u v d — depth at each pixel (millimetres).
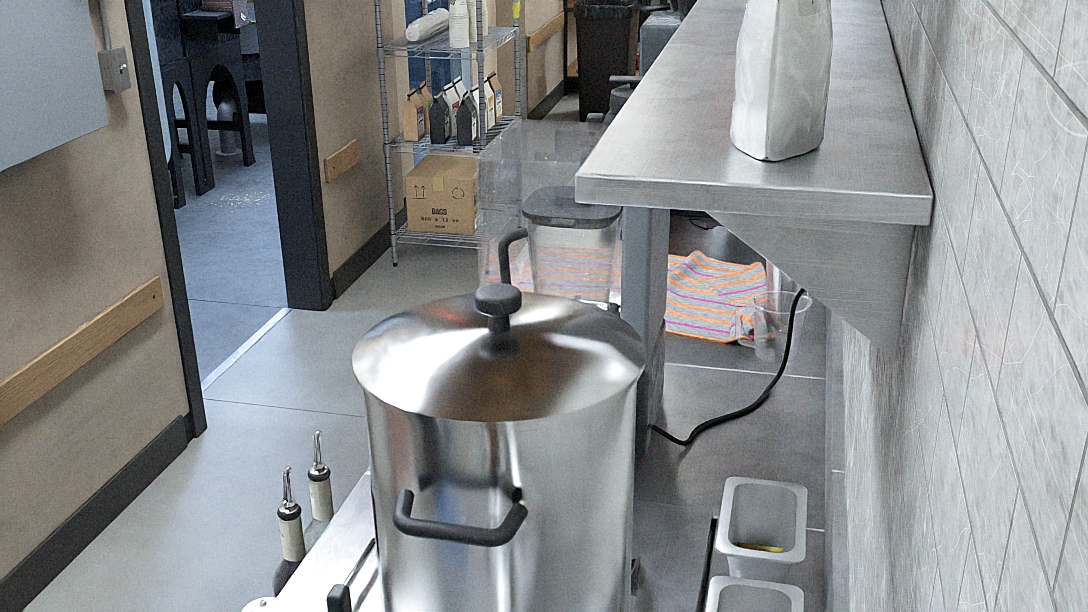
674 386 1946
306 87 4136
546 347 770
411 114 4680
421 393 728
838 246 938
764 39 853
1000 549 483
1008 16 580
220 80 6415
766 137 876
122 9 3011
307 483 3329
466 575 765
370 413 773
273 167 4273
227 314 4470
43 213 2767
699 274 2405
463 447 722
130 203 3126
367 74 4734
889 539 915
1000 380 516
